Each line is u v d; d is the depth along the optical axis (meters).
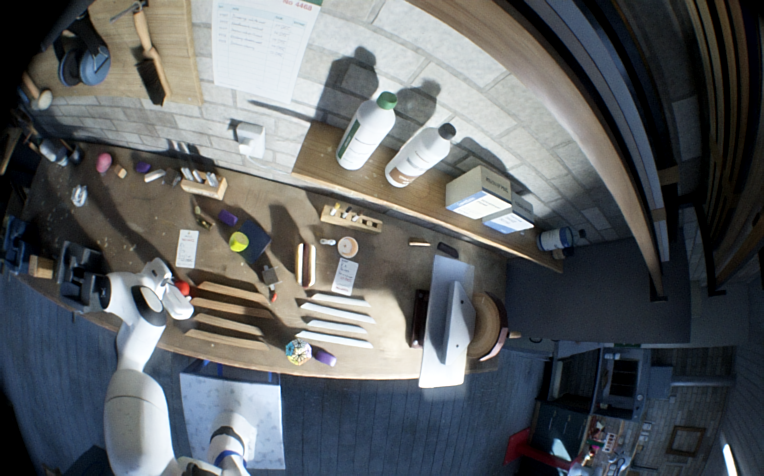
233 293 0.616
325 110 0.426
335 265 0.818
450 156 0.551
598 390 2.061
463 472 2.003
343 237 0.845
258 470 1.101
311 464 1.316
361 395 1.621
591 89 0.100
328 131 0.466
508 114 0.384
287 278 0.728
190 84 0.268
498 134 0.445
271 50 0.261
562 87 0.073
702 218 0.334
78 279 0.232
